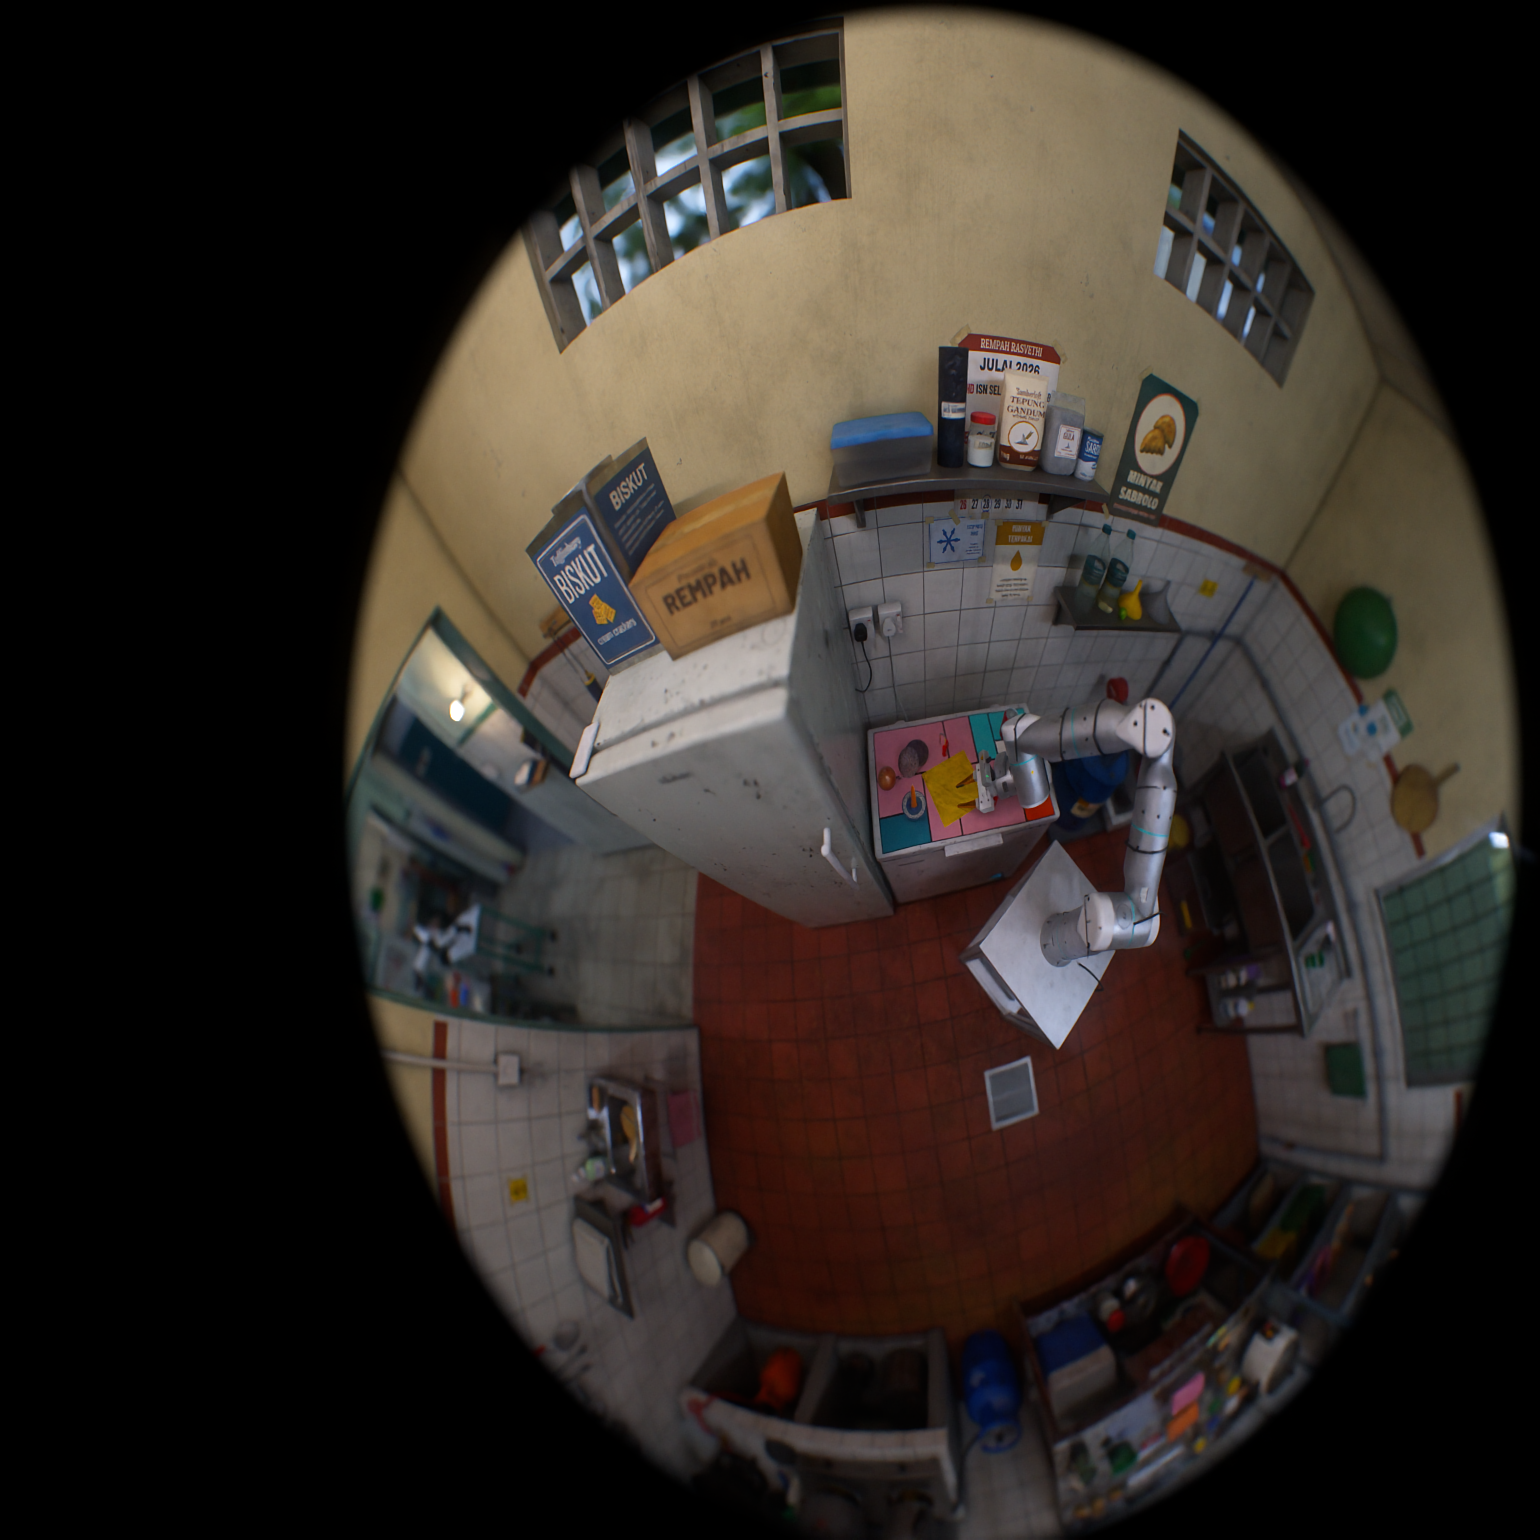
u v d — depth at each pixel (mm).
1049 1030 880
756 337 364
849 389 518
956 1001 1640
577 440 290
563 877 1722
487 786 1558
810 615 600
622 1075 792
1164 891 1854
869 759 1276
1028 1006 915
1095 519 867
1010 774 960
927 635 1175
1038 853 1988
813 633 618
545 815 1232
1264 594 1103
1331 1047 625
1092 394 557
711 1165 1116
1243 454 579
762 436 538
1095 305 376
